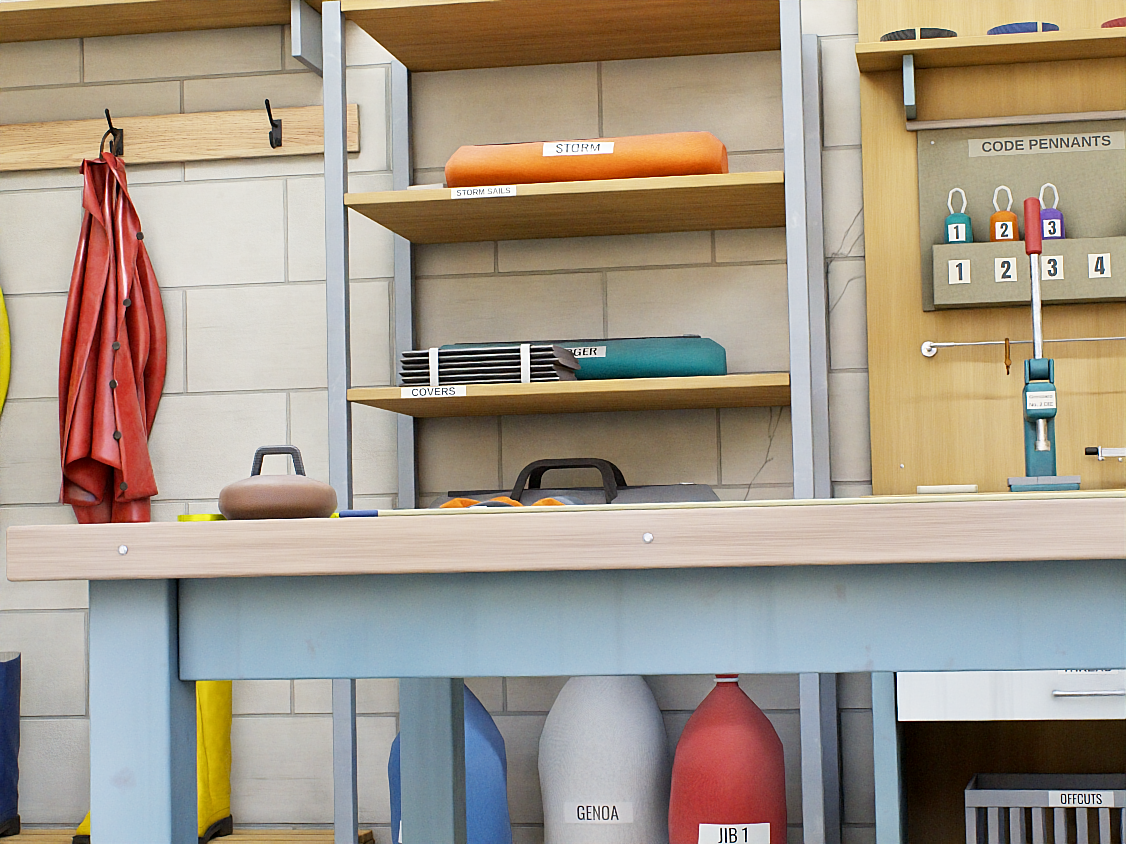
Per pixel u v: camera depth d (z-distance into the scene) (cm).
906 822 423.4
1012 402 434.0
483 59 449.6
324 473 460.3
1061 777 415.2
